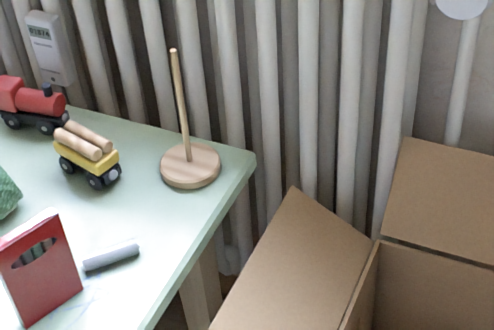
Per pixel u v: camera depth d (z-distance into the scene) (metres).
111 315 0.587
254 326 0.649
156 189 0.694
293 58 0.807
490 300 0.749
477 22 0.654
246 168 0.714
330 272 0.716
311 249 0.722
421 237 0.746
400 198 0.752
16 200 0.661
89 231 0.658
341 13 0.786
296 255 0.710
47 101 0.738
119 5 0.781
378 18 0.733
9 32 0.894
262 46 0.728
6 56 0.910
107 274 0.619
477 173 0.724
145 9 0.761
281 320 0.663
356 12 0.660
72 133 0.695
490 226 0.722
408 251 0.753
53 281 0.576
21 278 0.549
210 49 0.898
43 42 0.831
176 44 0.917
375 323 0.856
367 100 0.800
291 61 0.809
